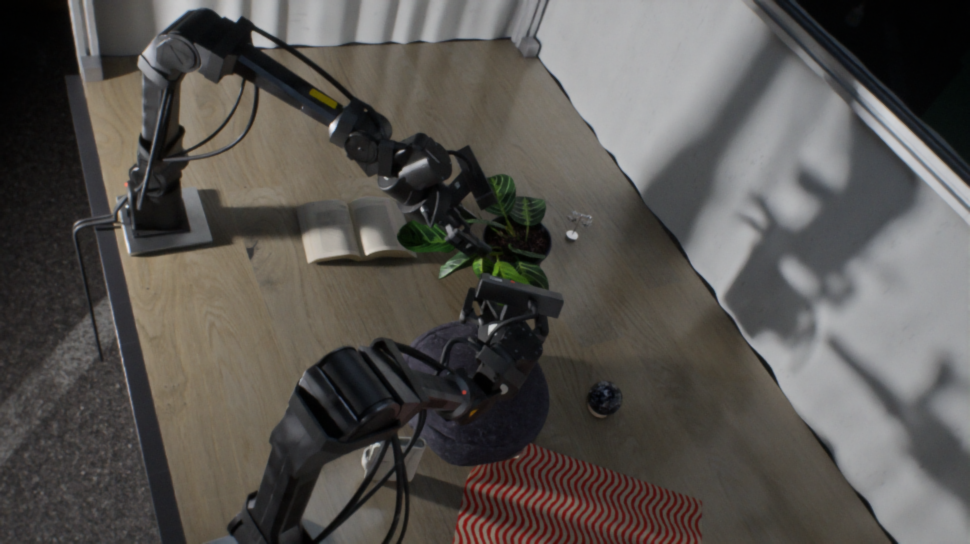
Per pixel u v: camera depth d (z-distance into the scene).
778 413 1.441
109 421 2.011
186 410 1.137
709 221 1.585
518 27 2.001
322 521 1.085
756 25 1.390
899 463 1.287
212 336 1.230
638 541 1.192
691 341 1.502
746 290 1.527
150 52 1.048
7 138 2.531
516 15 2.003
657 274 1.600
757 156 1.441
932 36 4.782
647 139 1.713
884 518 1.328
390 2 1.795
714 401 1.418
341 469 1.142
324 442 0.728
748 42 1.414
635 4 1.663
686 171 1.621
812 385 1.413
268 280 1.330
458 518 1.140
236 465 1.104
